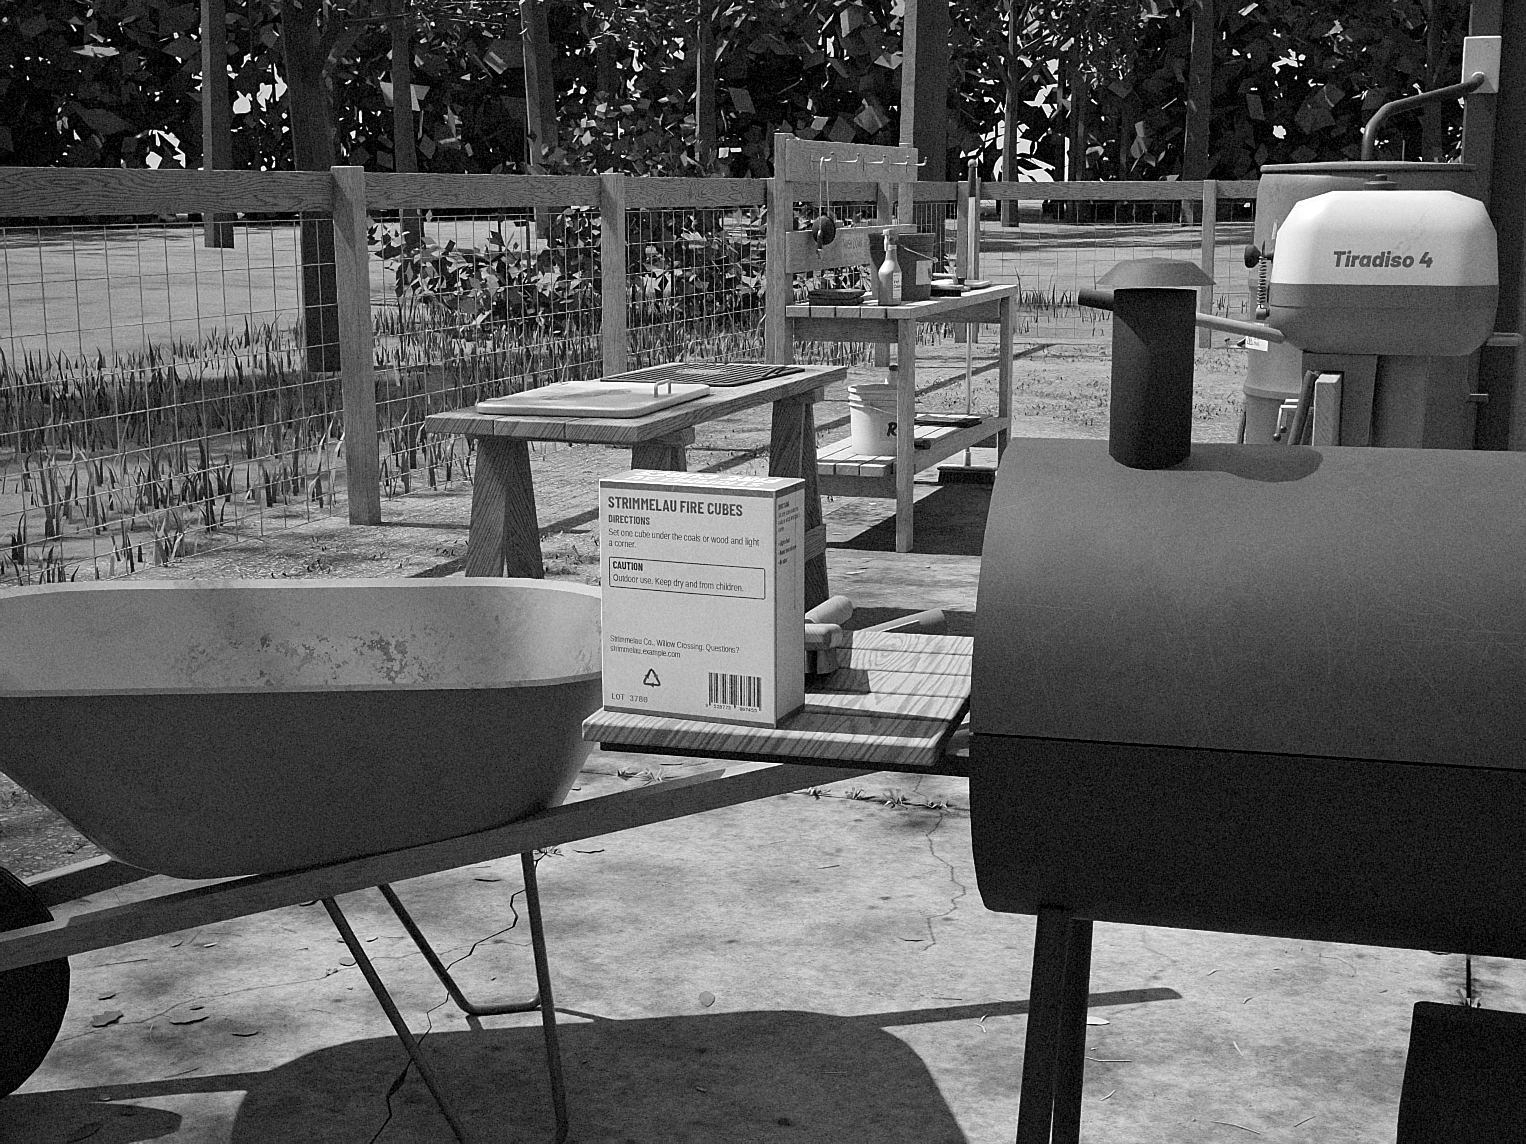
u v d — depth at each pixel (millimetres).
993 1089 2770
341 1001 3079
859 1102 2732
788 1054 2885
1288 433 5297
